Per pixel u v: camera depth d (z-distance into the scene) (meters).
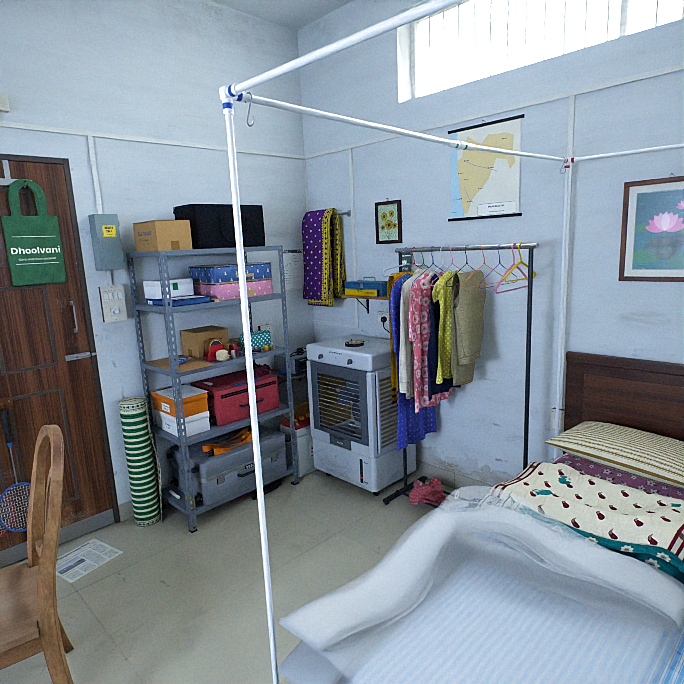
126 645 2.079
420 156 3.019
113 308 2.847
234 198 1.123
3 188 2.452
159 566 2.593
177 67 2.995
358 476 3.171
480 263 2.855
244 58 3.301
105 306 2.816
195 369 2.795
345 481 3.425
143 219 2.949
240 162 3.362
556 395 2.561
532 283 2.409
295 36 3.565
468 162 2.795
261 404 3.202
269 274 3.133
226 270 2.927
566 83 2.378
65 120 2.612
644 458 1.962
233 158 1.107
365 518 2.952
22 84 2.465
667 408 2.257
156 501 3.005
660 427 2.290
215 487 2.963
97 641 2.108
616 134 2.266
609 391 2.422
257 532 2.861
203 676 1.909
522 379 2.791
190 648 2.047
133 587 2.439
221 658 1.989
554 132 2.453
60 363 2.718
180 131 3.050
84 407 2.829
